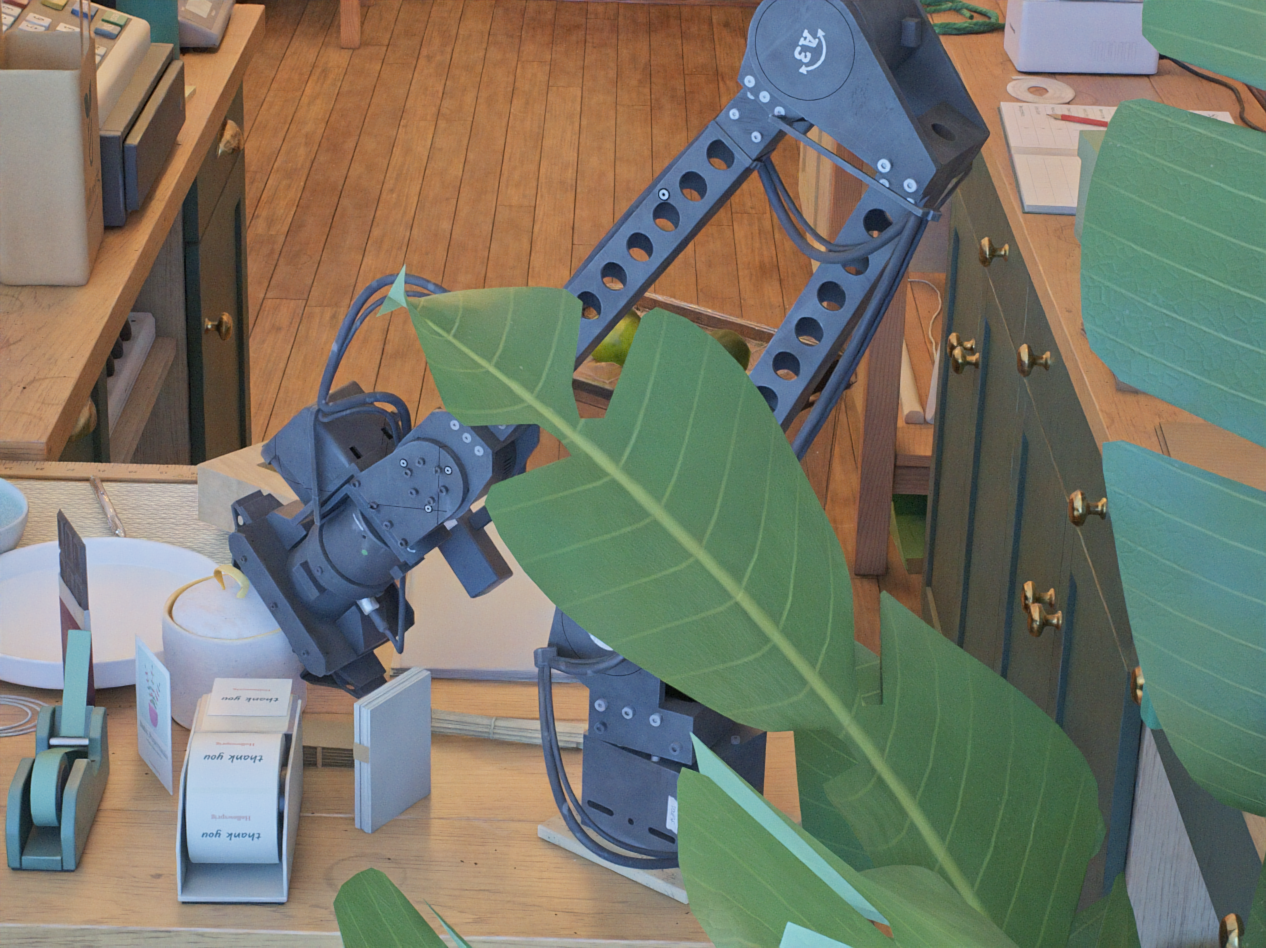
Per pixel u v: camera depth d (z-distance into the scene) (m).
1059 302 2.771
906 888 1.071
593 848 1.690
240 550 1.856
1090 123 3.326
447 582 2.122
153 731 1.844
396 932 0.979
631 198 6.010
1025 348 2.907
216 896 1.708
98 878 1.734
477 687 1.983
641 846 1.764
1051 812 1.320
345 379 4.985
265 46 7.078
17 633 2.010
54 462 2.318
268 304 5.332
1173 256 1.210
